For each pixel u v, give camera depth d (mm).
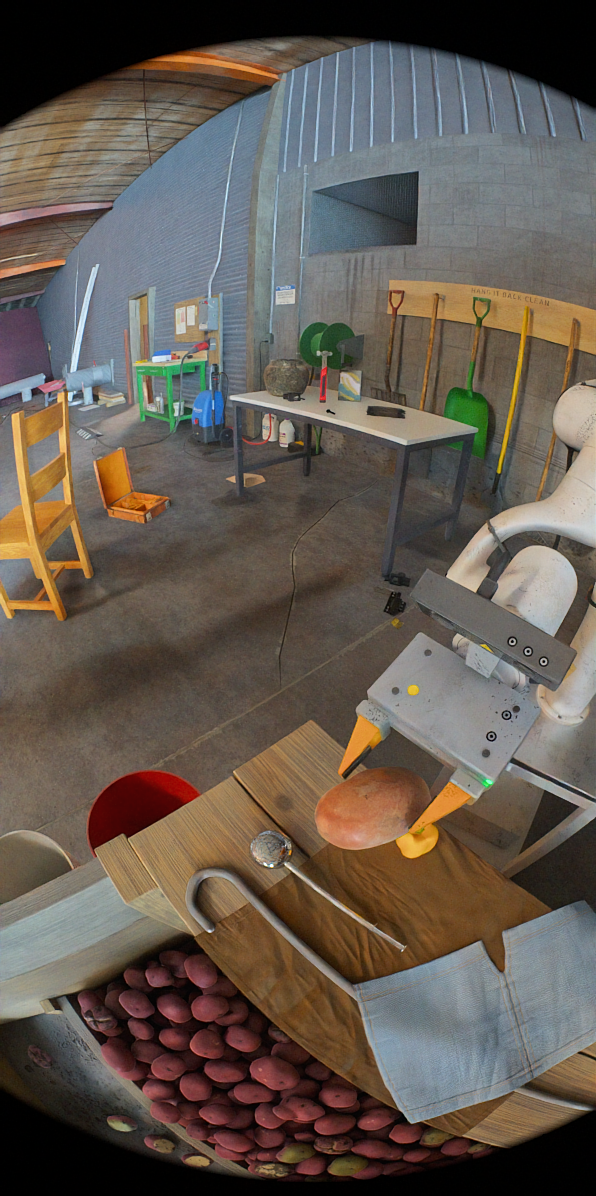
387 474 3366
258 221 2644
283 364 2257
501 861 834
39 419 1296
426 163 1488
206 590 2040
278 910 351
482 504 2801
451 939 318
